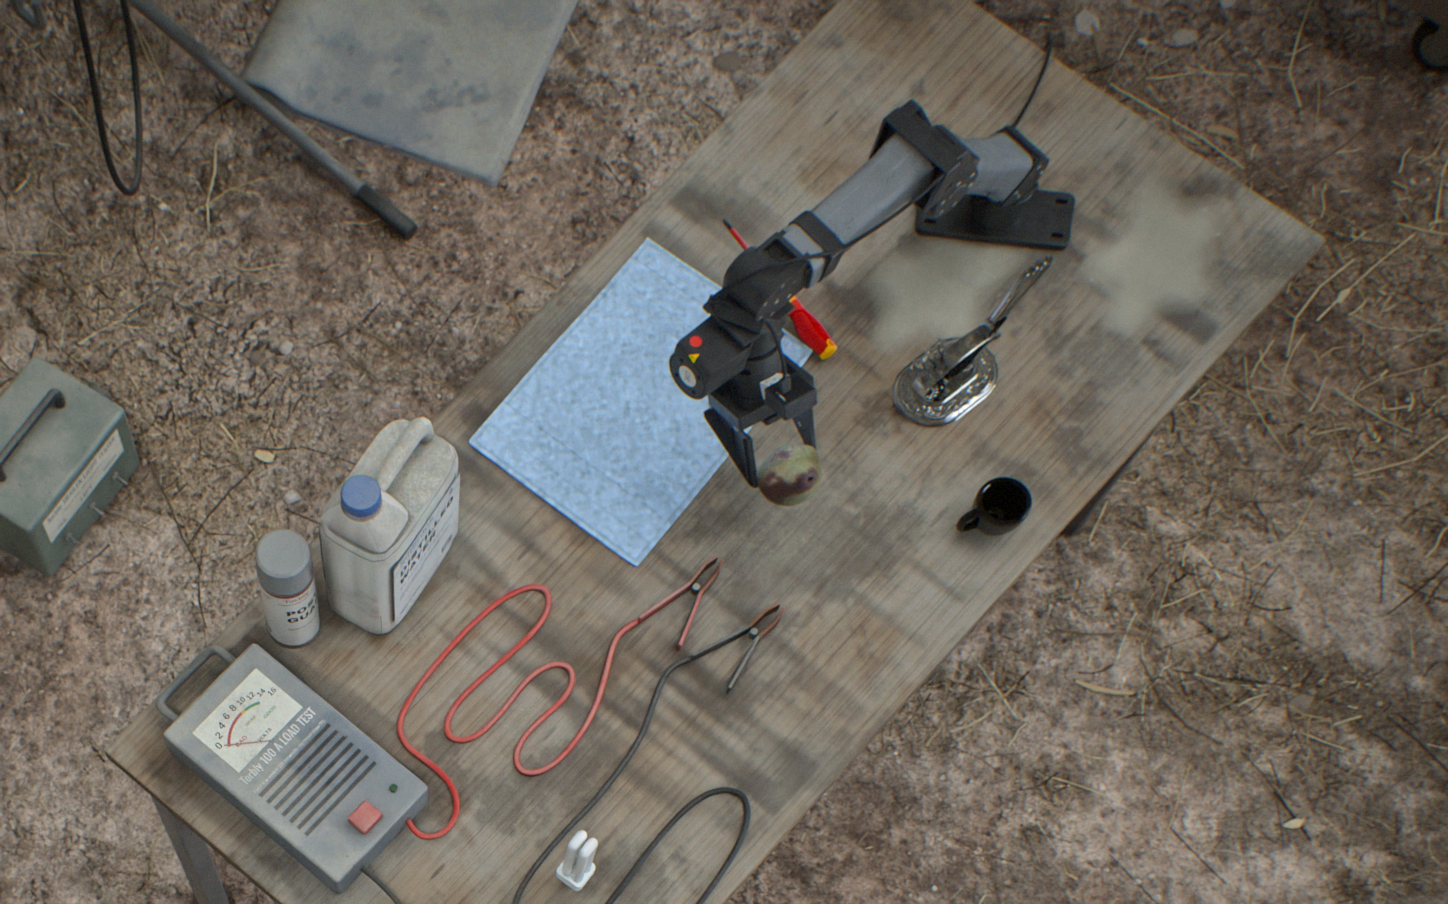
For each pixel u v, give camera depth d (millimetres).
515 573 2342
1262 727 3081
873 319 2427
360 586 2197
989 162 2206
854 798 3058
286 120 3351
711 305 2103
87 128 3399
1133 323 2420
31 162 3382
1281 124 3367
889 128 2097
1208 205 2461
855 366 2410
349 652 2317
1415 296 3277
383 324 3293
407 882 2239
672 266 2446
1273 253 2442
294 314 3300
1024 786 3060
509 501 2368
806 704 2293
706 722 2288
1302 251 2442
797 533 2352
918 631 2316
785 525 2355
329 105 3399
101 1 3466
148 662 3133
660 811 2259
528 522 2360
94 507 3130
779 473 2228
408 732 2289
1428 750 3068
